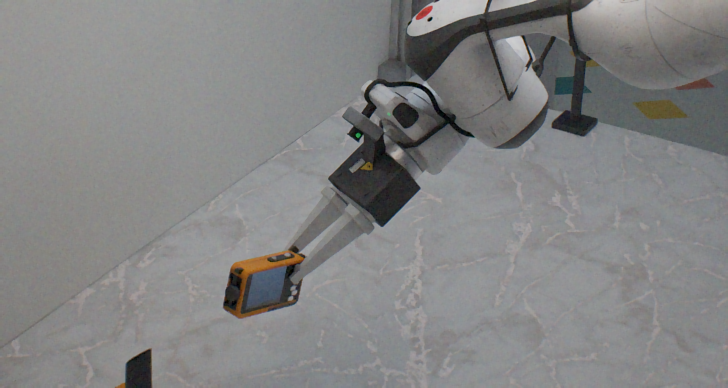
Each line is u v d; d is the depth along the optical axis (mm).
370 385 2060
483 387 2065
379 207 1826
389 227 2436
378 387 2057
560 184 2583
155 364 2088
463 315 2218
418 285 2286
